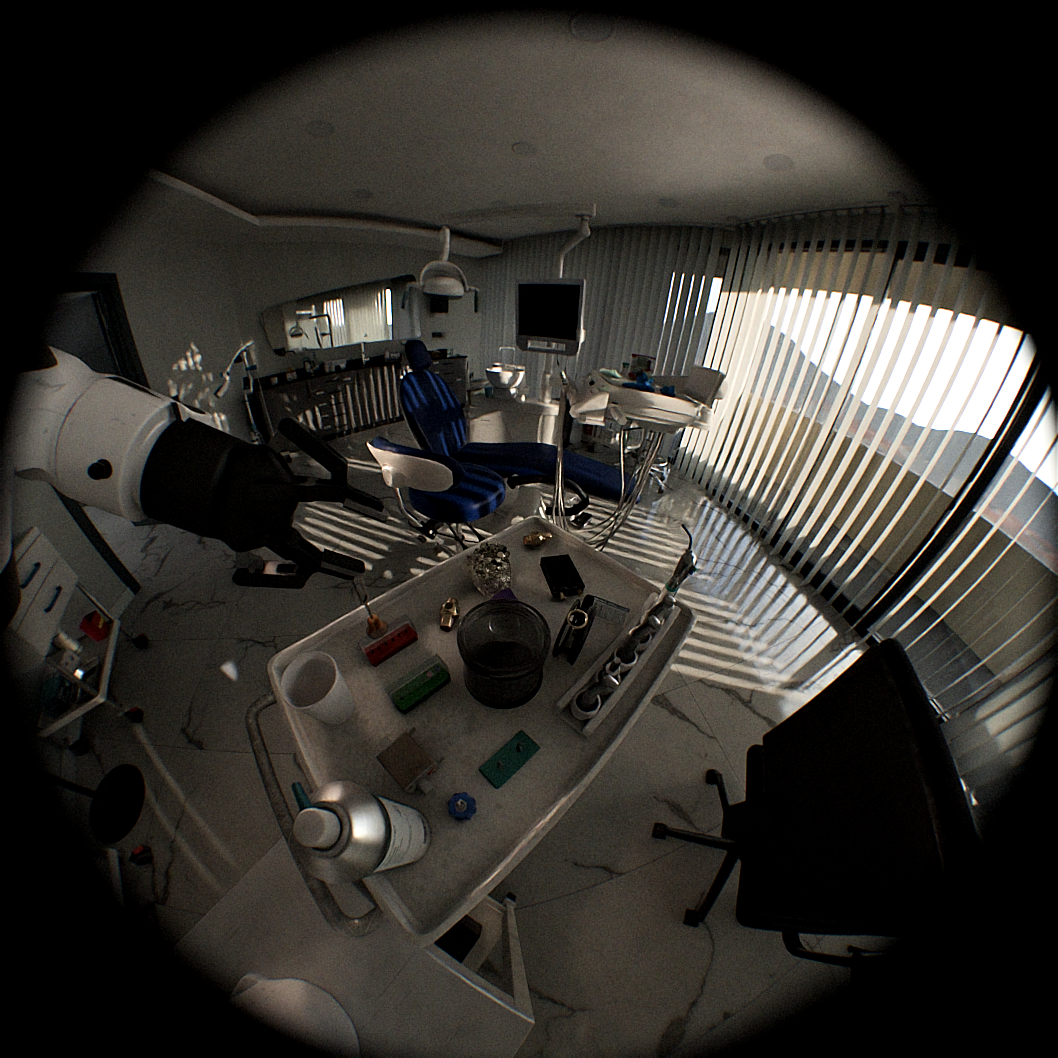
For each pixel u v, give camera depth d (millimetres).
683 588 1774
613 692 352
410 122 865
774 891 276
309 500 182
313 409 2996
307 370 2936
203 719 836
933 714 196
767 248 1504
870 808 209
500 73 565
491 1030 114
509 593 446
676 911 562
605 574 557
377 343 3501
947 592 1569
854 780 259
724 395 992
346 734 294
